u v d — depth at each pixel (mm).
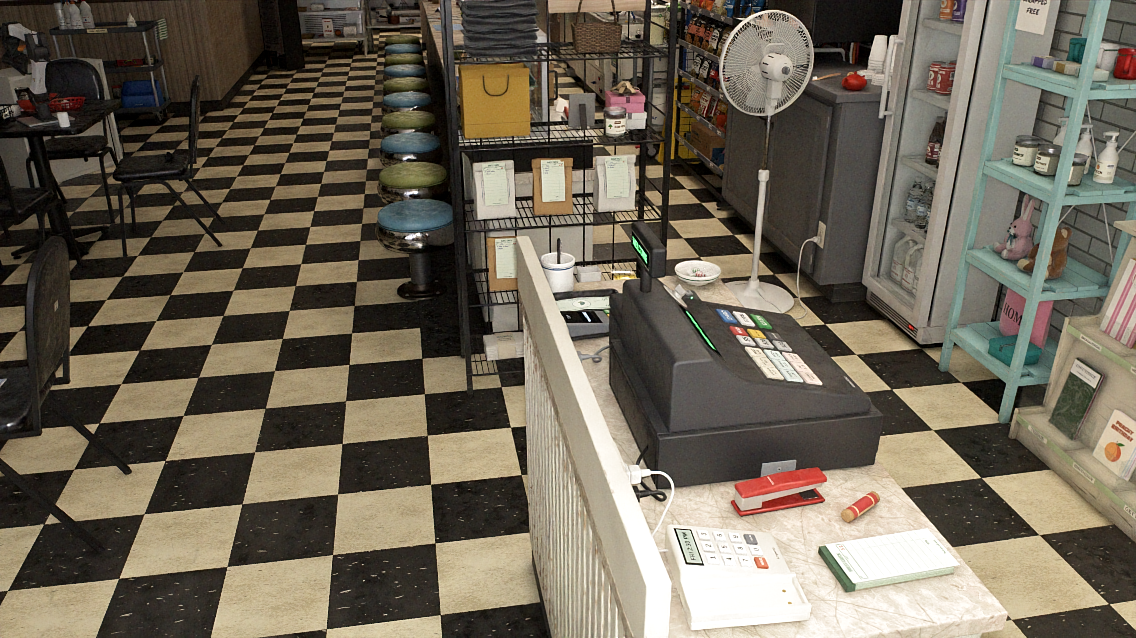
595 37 3047
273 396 3485
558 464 1836
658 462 1431
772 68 3732
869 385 3538
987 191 3528
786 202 4458
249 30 10084
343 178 6224
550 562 2080
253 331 4014
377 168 6450
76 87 5447
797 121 4253
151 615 2411
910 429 3243
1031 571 2549
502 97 3151
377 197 5818
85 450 3144
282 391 3521
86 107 4910
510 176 3261
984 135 3236
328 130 7537
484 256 3733
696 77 5895
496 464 3059
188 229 5276
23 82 5842
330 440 3199
